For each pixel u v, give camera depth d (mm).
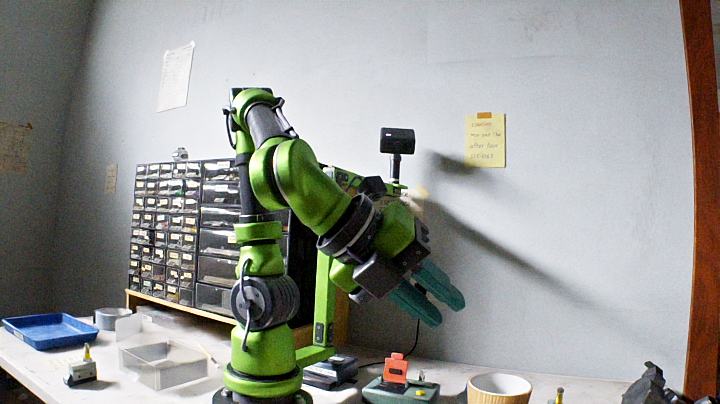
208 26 1575
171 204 1129
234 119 582
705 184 766
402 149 1007
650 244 826
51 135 2050
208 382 757
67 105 2130
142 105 1737
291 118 1323
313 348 788
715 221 750
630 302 836
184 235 1098
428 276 387
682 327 772
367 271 355
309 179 355
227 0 1540
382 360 1005
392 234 360
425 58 1128
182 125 1579
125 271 1694
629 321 832
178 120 1595
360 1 1244
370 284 361
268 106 500
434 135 1099
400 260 372
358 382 839
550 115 961
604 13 903
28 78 1891
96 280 1818
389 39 1185
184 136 1566
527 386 559
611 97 891
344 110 1234
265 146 388
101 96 1948
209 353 913
